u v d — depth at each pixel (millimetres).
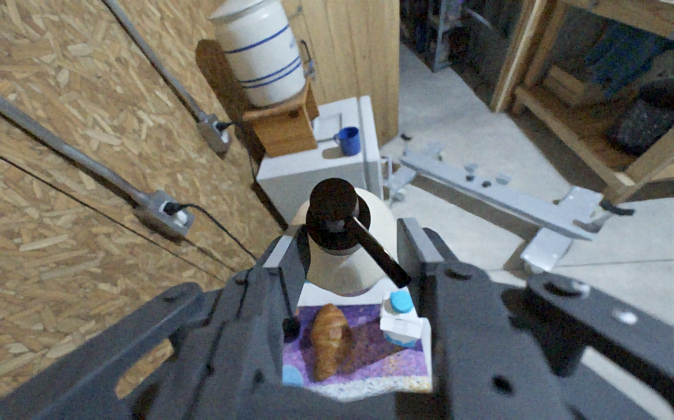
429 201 1600
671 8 847
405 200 1660
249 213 898
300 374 405
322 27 1199
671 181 1263
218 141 709
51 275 343
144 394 55
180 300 57
